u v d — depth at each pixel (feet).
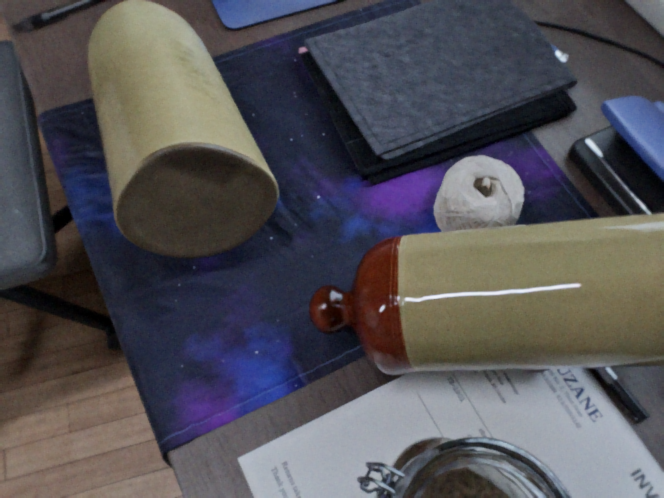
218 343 1.661
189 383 1.605
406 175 1.949
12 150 3.091
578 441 1.568
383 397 1.607
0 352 4.137
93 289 4.381
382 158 1.920
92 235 1.798
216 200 1.538
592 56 2.235
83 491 3.737
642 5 2.309
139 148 1.406
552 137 2.047
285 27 2.255
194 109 1.495
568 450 1.556
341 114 2.006
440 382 1.631
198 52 1.774
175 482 3.779
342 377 1.630
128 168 1.404
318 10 2.304
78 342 4.189
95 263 1.766
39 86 2.080
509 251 1.352
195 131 1.427
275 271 1.771
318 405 1.592
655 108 1.894
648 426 1.594
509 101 2.025
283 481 1.498
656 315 1.225
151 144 1.393
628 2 2.360
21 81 3.337
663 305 1.220
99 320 3.975
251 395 1.596
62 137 1.967
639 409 1.585
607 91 2.155
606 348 1.278
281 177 1.930
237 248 1.803
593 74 2.192
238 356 1.645
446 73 2.077
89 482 3.763
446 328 1.337
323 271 1.776
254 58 2.171
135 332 1.660
